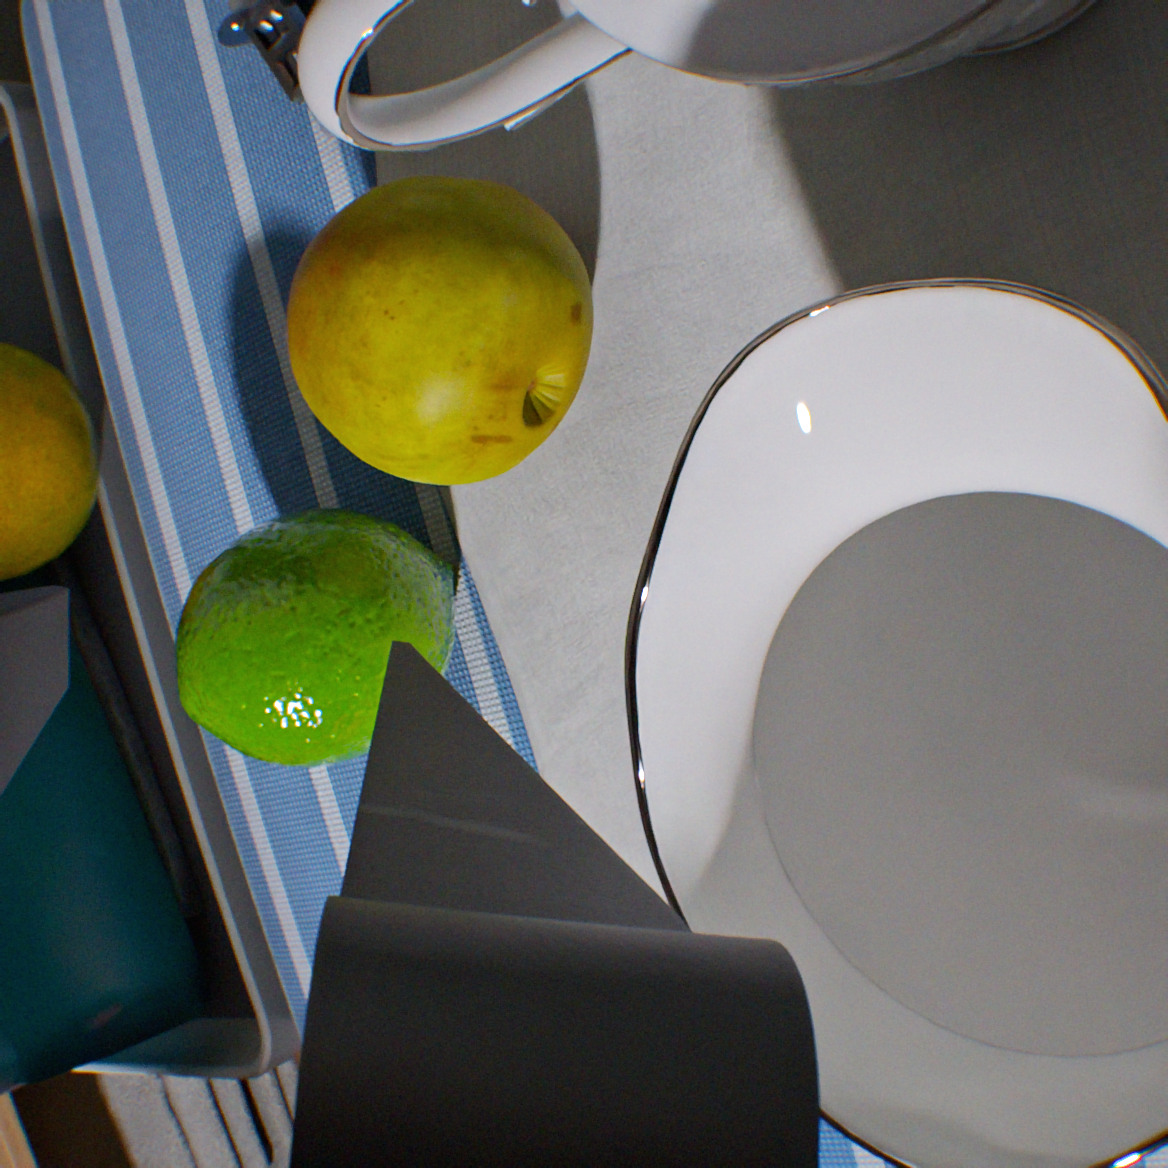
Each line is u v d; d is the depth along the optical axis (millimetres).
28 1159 750
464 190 233
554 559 281
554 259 234
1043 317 116
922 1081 151
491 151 273
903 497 141
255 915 378
